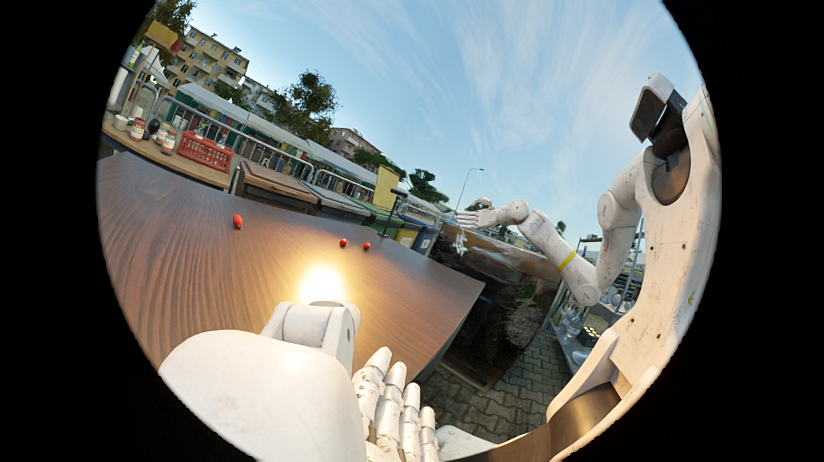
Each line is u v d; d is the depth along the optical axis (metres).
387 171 2.725
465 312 0.451
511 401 0.500
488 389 0.657
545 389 0.529
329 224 0.904
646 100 0.087
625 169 0.193
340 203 1.344
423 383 0.707
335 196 1.492
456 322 0.382
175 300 0.066
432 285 0.609
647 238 0.102
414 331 0.305
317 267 0.422
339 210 1.325
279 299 0.233
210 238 0.241
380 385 0.058
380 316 0.324
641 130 0.128
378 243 0.944
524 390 0.585
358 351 0.202
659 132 0.088
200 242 0.204
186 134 0.485
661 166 0.091
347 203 1.429
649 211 0.108
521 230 0.510
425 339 0.285
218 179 0.612
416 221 2.696
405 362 0.207
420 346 0.259
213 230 0.272
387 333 0.274
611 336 0.092
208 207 0.336
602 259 0.269
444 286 0.633
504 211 0.584
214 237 0.255
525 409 0.388
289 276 0.318
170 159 0.356
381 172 2.607
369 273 0.529
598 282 0.267
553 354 1.002
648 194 0.114
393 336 0.270
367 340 0.236
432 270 0.798
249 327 0.137
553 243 0.429
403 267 0.708
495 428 0.293
